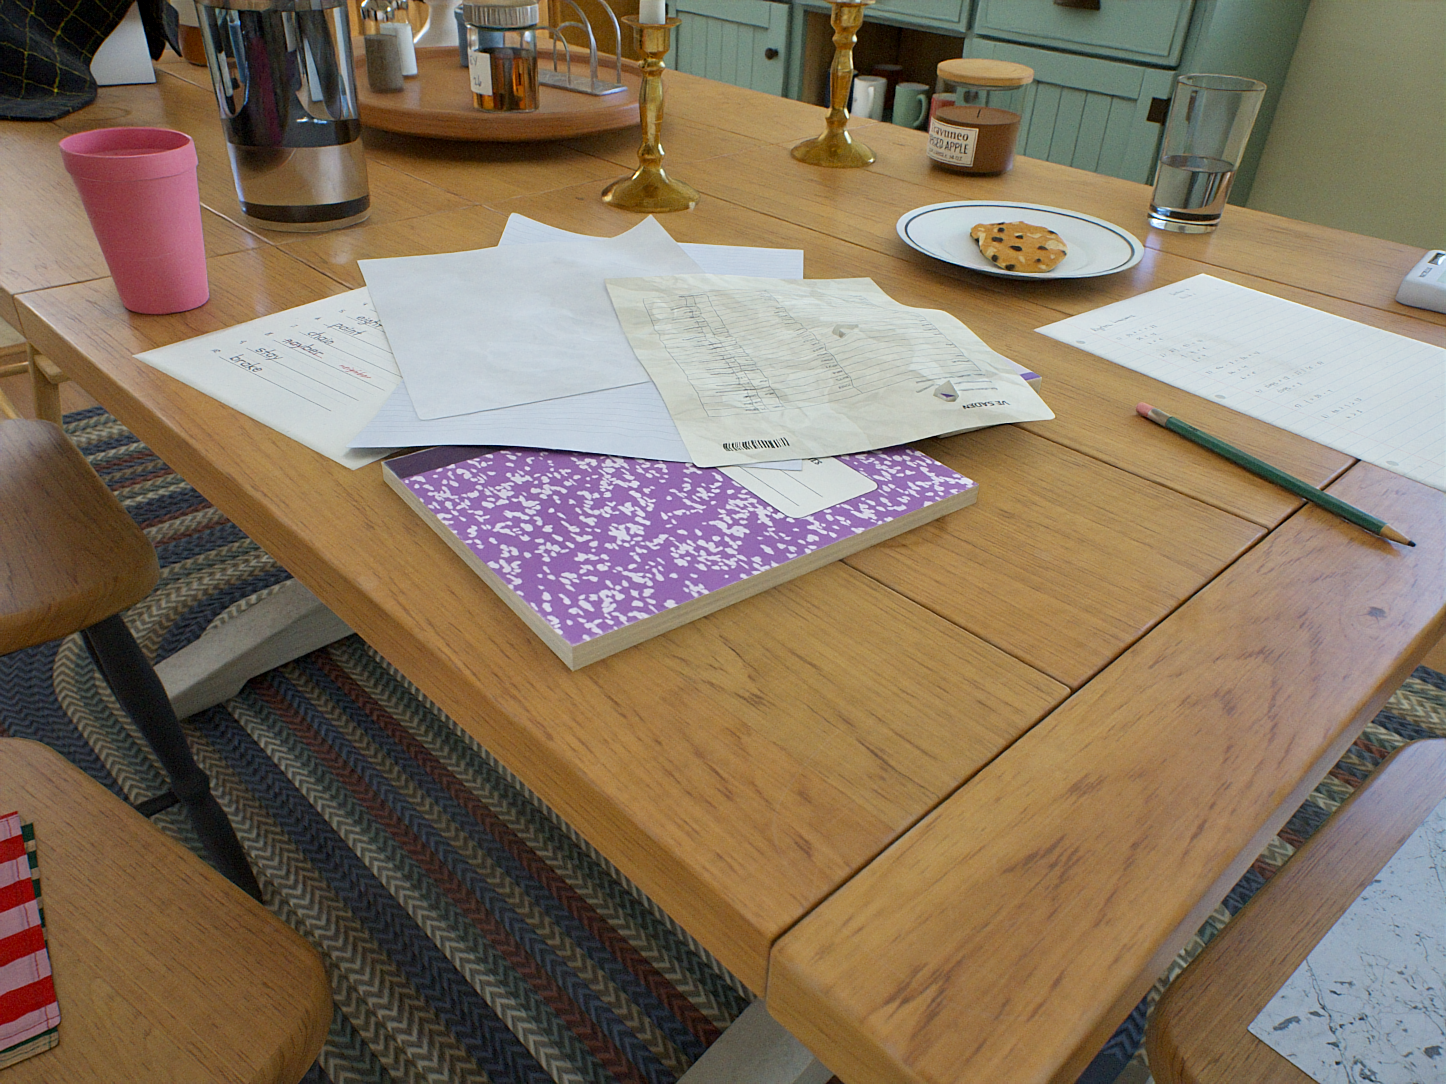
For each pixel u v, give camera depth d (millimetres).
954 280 882
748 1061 1044
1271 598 527
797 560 520
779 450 606
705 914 380
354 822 1379
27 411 2251
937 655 480
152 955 687
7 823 767
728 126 1292
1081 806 409
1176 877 383
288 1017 655
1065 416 683
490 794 1422
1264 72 2349
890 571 533
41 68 1223
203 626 1689
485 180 1064
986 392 642
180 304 758
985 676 469
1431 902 762
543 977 1204
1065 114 2345
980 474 617
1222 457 645
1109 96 2267
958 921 364
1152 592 527
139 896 723
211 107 1252
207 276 821
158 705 1102
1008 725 444
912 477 589
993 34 2389
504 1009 1171
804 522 546
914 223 955
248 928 705
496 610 494
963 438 653
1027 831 398
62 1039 640
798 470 589
